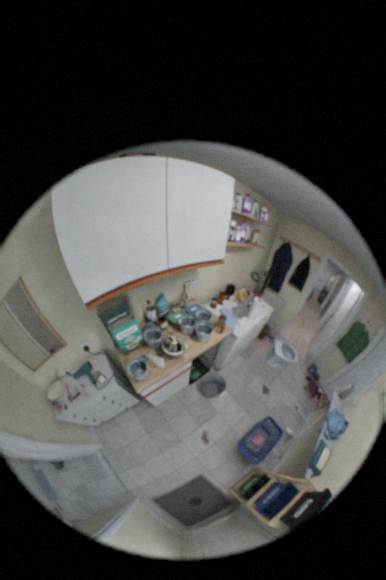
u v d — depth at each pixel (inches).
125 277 20.58
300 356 82.09
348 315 33.23
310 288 51.17
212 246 25.82
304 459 27.43
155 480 40.78
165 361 38.06
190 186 10.15
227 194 13.35
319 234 21.77
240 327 49.80
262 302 46.25
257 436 49.91
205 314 45.52
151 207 12.03
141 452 49.24
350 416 16.88
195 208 15.32
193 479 41.82
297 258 47.44
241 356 81.33
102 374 35.76
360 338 24.35
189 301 54.18
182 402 65.16
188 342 42.01
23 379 19.89
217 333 44.44
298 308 67.03
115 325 31.51
